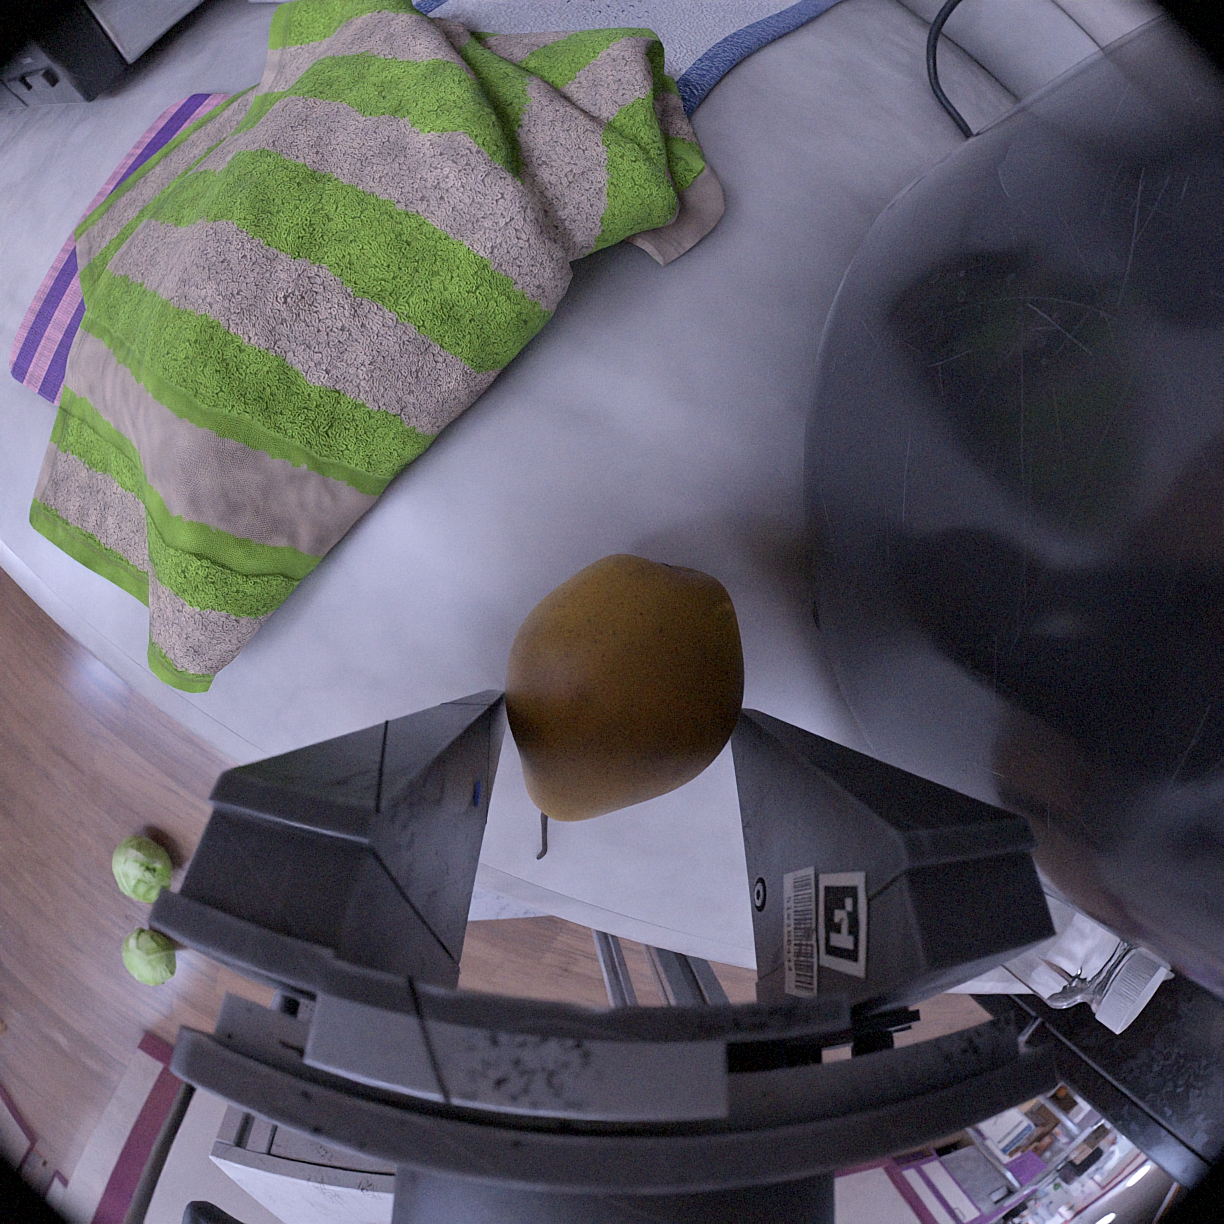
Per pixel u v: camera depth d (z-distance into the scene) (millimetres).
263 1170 134
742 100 158
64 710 875
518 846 177
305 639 156
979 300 81
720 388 172
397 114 90
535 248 113
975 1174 1589
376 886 56
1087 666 67
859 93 166
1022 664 84
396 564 160
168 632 120
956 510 95
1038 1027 740
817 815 85
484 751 120
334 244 97
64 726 877
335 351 109
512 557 166
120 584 136
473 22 128
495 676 169
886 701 141
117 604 140
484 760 120
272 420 111
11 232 92
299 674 157
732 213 165
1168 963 57
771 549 181
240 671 153
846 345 135
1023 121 65
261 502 120
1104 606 62
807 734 117
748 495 177
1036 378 69
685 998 329
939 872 56
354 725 162
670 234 153
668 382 168
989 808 65
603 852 183
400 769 72
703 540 176
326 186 92
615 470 169
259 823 54
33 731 849
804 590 185
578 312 160
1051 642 75
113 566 135
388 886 60
